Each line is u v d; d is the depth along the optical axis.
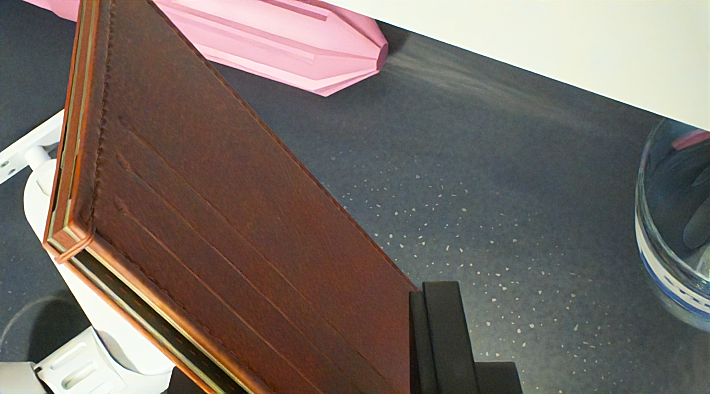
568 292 0.448
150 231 0.141
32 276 0.525
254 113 0.211
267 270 0.166
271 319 0.157
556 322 0.448
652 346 0.435
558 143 0.461
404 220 0.475
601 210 0.451
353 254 0.210
